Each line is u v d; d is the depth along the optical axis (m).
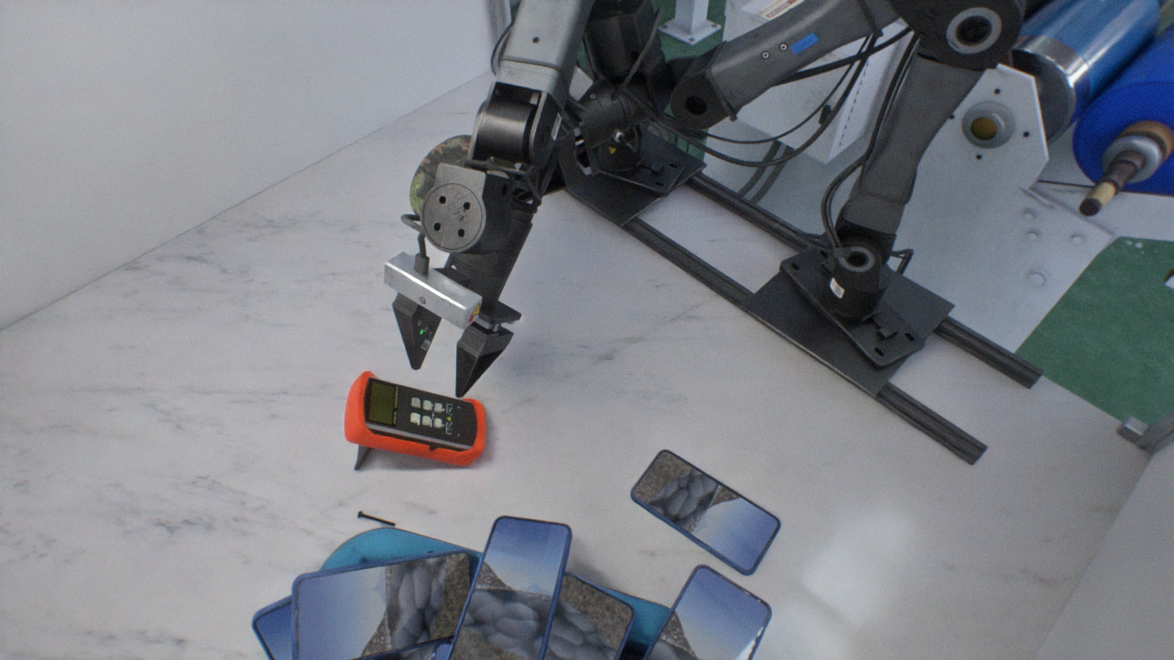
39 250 0.884
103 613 0.676
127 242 0.960
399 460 0.768
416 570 0.557
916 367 0.819
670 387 0.815
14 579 0.700
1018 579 0.664
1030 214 1.438
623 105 0.728
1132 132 1.344
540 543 0.583
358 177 1.076
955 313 1.733
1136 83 1.329
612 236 0.975
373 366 0.850
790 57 0.616
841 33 0.581
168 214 0.979
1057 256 1.455
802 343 0.815
